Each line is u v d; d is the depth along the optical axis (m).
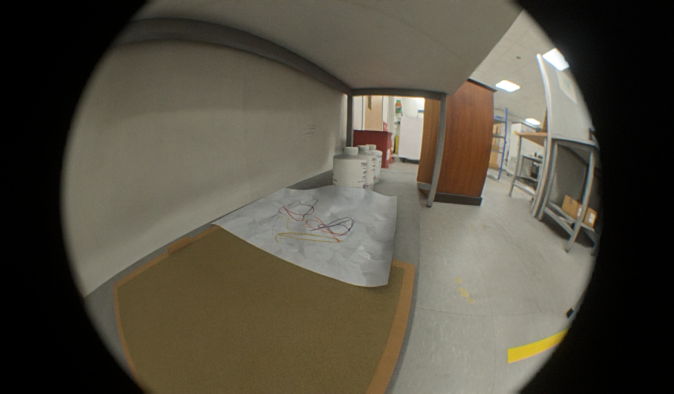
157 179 0.236
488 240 0.580
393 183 0.714
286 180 0.692
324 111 0.842
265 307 0.159
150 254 0.198
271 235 0.304
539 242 0.422
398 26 0.239
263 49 0.324
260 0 0.135
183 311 0.116
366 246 0.291
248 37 0.262
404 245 0.301
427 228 0.740
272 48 0.348
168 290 0.134
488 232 0.645
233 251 0.249
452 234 0.672
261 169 0.553
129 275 0.112
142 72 0.100
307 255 0.256
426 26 0.202
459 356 0.172
